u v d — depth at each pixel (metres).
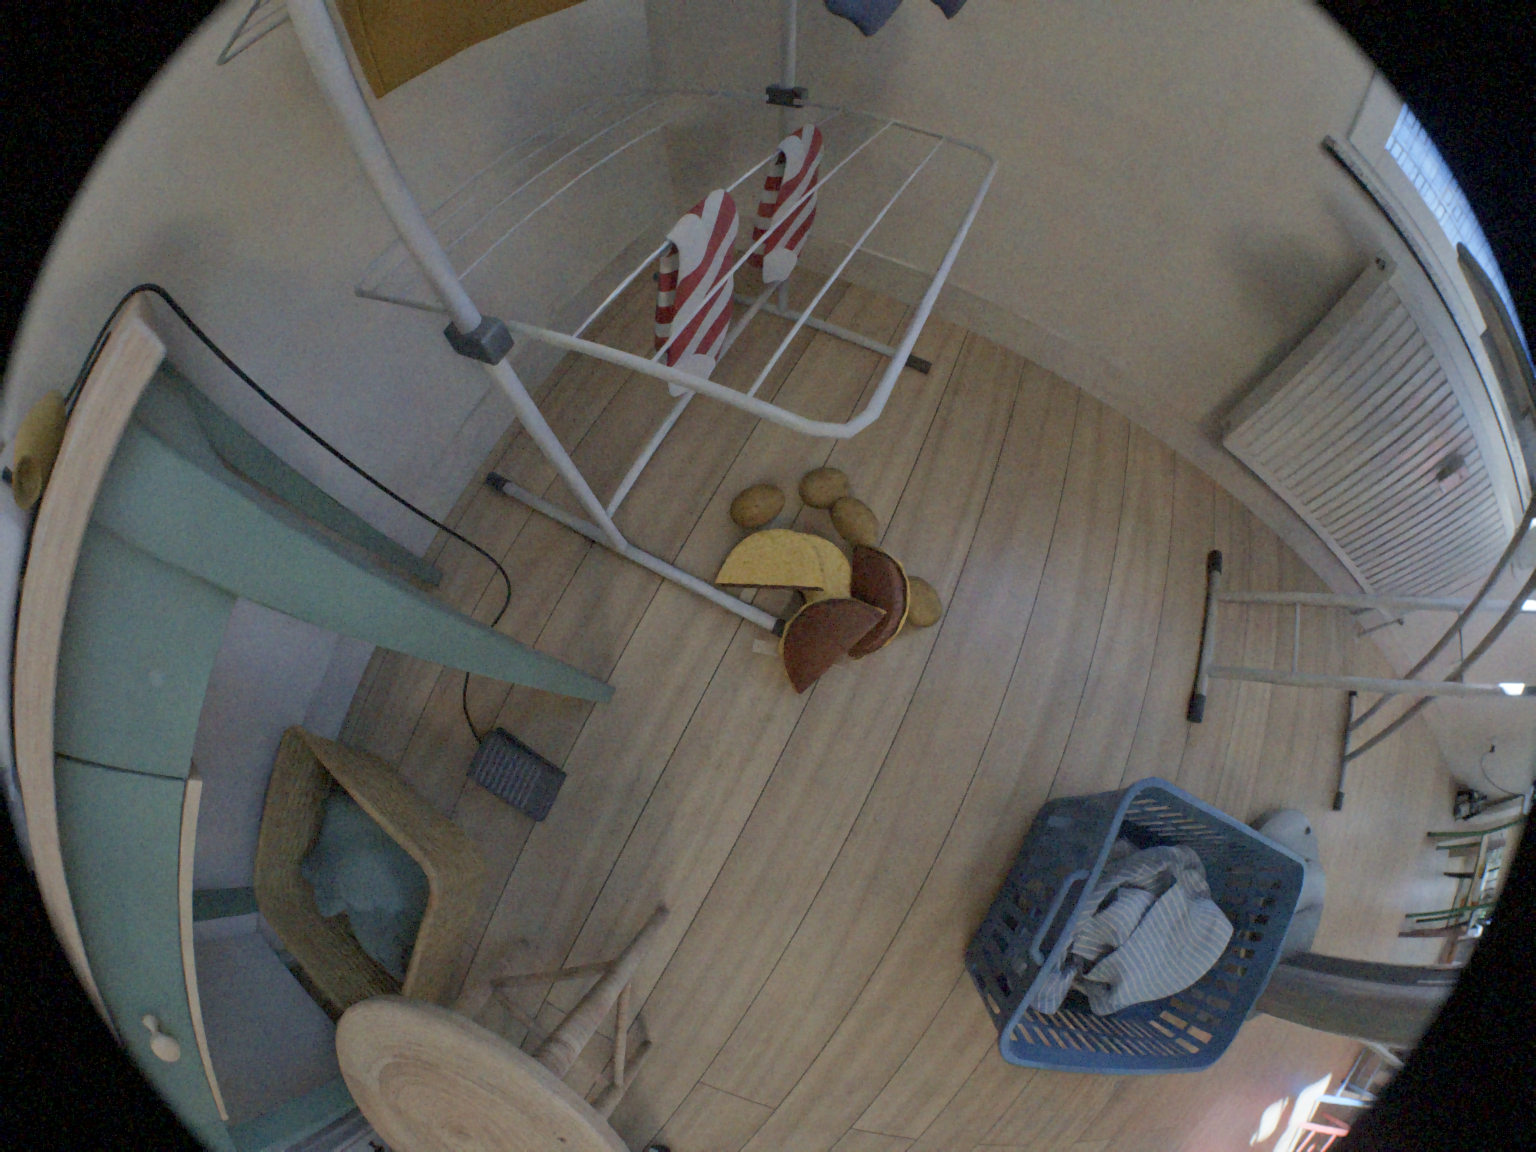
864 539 0.756
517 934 0.611
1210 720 0.697
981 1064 0.526
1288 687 0.703
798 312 0.941
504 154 0.462
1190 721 0.697
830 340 0.944
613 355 0.316
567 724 0.721
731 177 0.860
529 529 0.821
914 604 0.710
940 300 0.932
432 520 0.569
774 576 0.729
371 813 0.483
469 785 0.686
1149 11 0.172
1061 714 0.717
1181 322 0.634
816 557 0.716
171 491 0.089
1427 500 0.303
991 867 0.647
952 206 0.719
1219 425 0.750
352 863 0.493
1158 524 0.822
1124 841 0.579
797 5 0.429
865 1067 0.540
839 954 0.612
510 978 0.451
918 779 0.694
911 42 0.439
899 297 0.980
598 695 0.674
